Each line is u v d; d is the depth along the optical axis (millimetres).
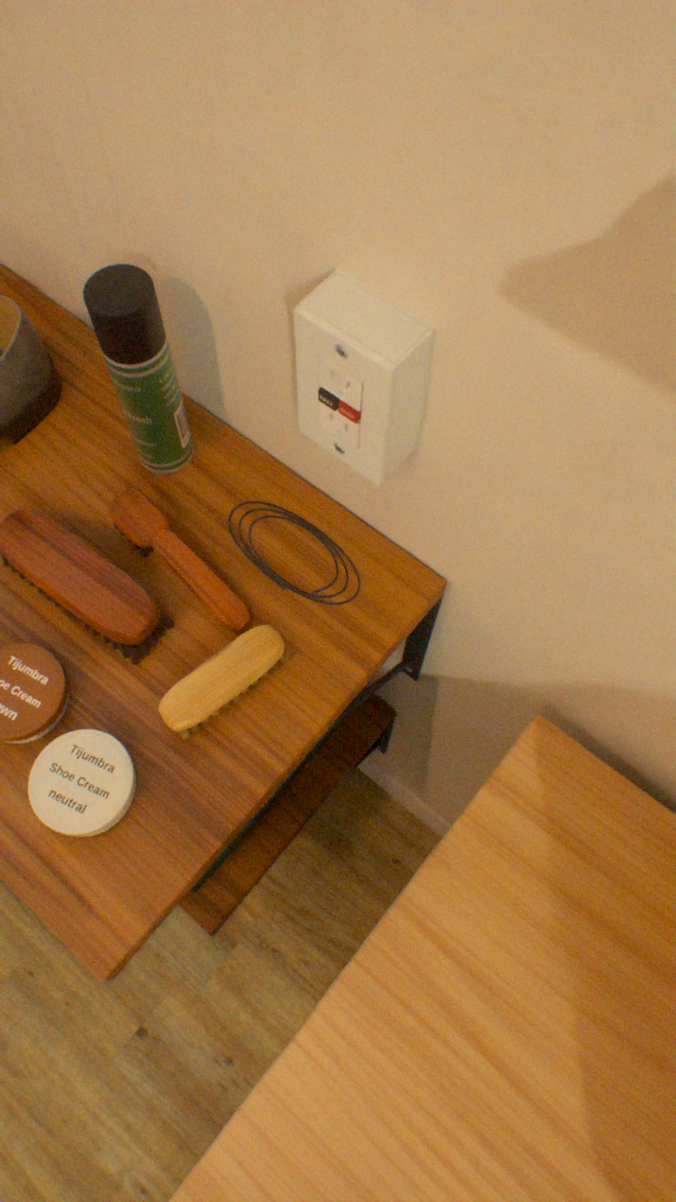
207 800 617
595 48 305
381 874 1352
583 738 745
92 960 570
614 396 422
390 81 375
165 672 661
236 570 700
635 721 656
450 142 377
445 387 511
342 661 663
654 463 437
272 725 641
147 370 621
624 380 410
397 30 354
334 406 526
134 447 756
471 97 354
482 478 555
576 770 683
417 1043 599
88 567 652
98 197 629
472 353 471
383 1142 573
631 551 504
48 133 611
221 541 713
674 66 291
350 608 684
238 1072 1232
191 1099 1218
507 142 358
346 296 487
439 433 551
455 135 373
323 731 654
